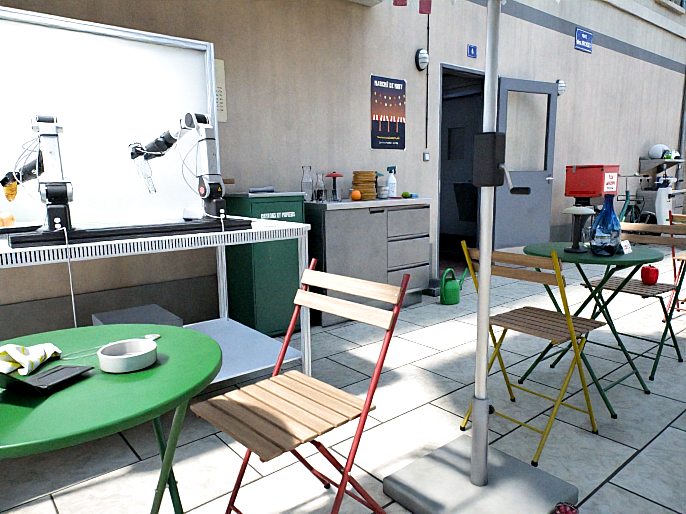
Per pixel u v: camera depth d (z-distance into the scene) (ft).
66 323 9.459
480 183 4.882
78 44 8.060
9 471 6.165
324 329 11.679
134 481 5.898
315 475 5.547
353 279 4.761
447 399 7.928
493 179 4.788
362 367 9.297
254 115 11.525
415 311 13.113
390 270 12.904
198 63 9.305
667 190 23.786
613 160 23.987
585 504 5.383
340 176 12.629
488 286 5.059
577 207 7.544
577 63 20.727
